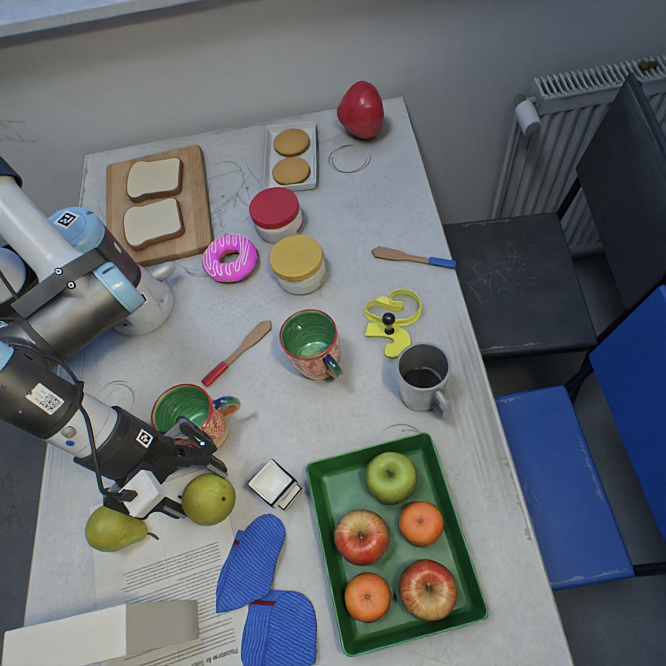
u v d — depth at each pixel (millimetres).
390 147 980
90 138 1042
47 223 506
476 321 1127
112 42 882
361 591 592
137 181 954
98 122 1013
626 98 922
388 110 1027
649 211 871
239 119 1057
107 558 681
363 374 770
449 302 813
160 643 531
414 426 727
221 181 979
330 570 615
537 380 1546
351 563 620
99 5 789
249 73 971
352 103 916
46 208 1188
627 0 960
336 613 587
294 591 638
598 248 1556
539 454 984
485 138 1208
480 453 701
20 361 436
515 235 1222
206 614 640
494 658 593
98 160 1036
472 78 1058
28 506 1509
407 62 1002
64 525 707
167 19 863
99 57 901
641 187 890
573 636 1242
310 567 655
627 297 944
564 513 933
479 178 1326
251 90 1003
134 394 789
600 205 1022
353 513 617
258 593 628
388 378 763
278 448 730
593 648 1227
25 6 804
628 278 938
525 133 1029
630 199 923
